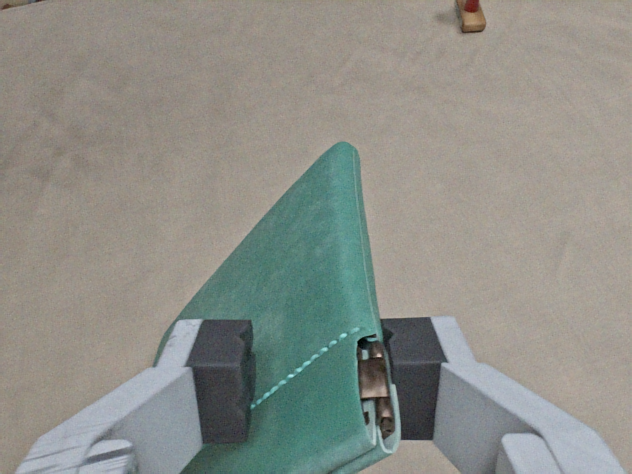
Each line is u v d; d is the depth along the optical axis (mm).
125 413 71
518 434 66
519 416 69
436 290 446
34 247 495
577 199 490
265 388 103
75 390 416
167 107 591
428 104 570
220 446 107
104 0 716
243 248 157
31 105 606
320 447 78
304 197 137
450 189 504
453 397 81
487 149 530
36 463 63
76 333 443
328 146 544
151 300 456
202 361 84
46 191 532
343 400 78
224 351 86
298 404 89
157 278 468
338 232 112
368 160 531
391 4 674
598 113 548
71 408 408
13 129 585
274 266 128
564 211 483
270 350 109
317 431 80
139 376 80
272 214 151
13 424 404
